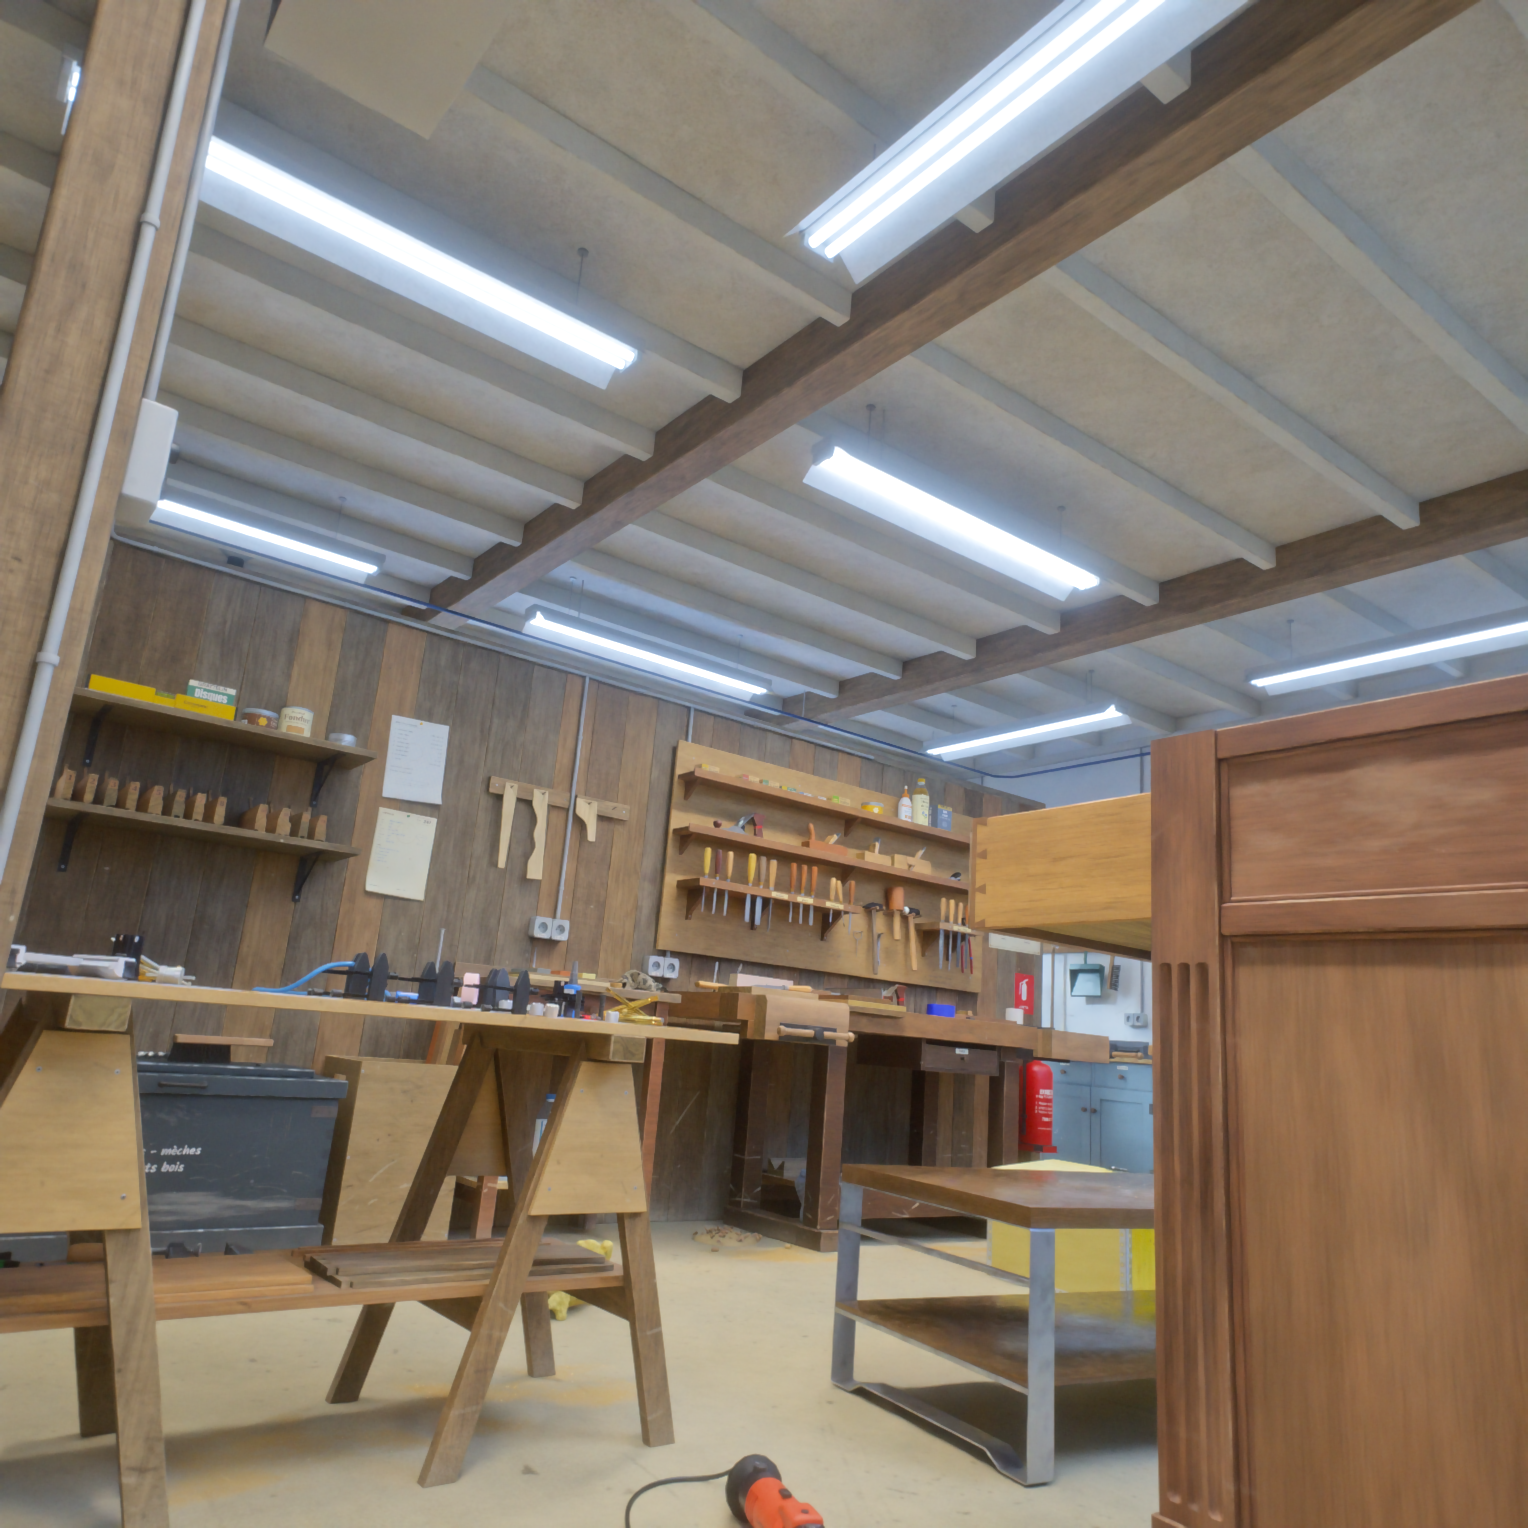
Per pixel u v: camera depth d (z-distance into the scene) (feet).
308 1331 8.343
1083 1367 6.913
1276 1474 2.624
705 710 15.981
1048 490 15.374
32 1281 5.308
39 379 4.608
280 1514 5.324
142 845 11.519
